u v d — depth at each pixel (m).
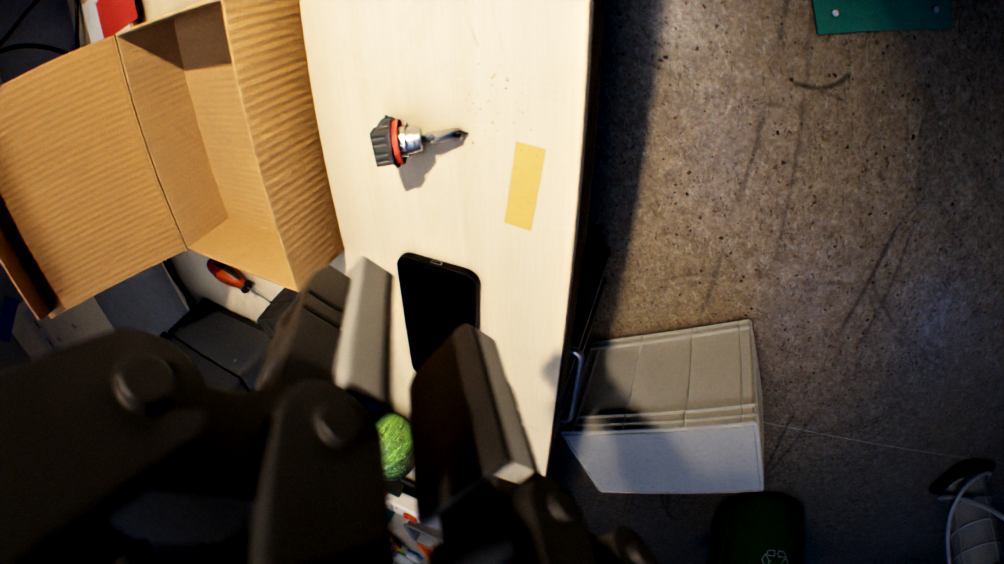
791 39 0.761
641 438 1.157
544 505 0.055
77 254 0.285
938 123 0.678
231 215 0.410
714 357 1.222
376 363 0.054
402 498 0.667
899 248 0.906
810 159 0.906
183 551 0.692
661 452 1.165
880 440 1.308
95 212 0.285
